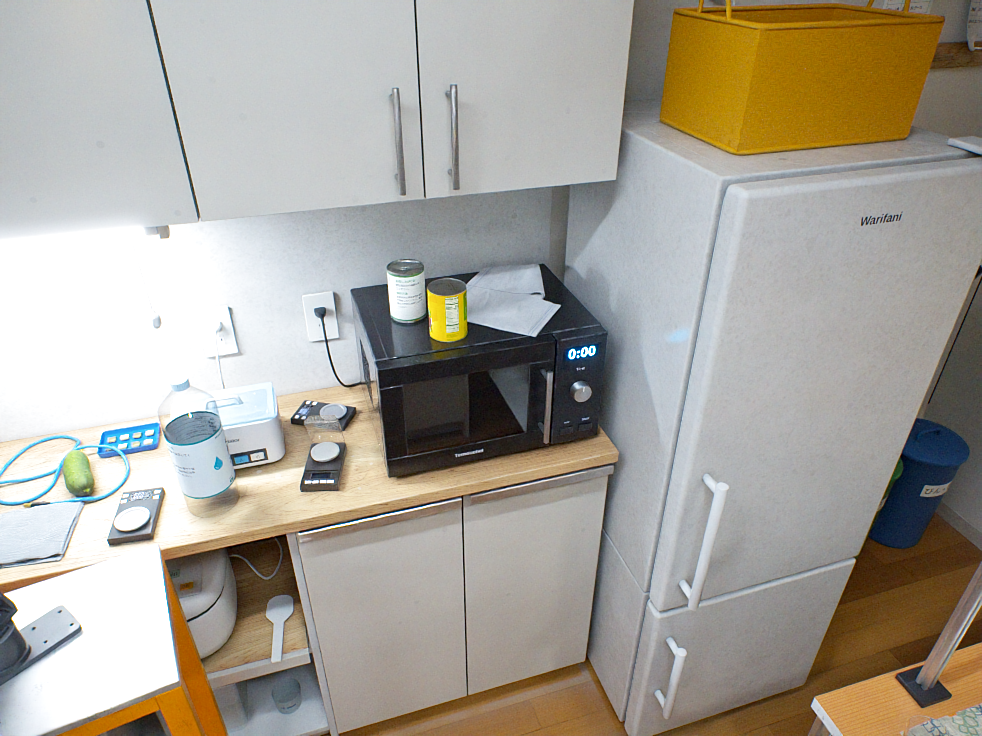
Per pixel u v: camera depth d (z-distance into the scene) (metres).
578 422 1.494
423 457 1.411
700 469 1.311
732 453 1.316
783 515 1.477
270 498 1.384
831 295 1.177
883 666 2.049
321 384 1.706
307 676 1.901
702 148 1.201
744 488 1.385
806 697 1.966
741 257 1.073
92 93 0.981
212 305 1.518
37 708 0.983
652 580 1.528
